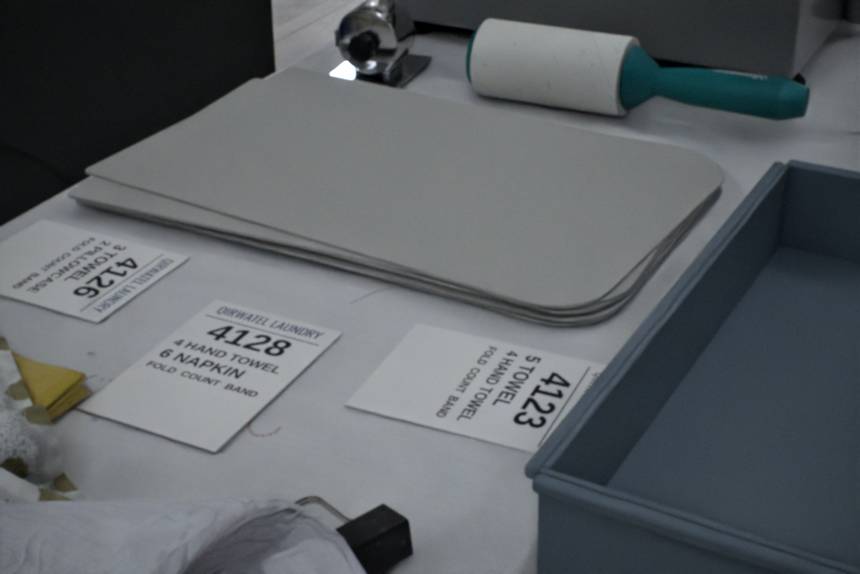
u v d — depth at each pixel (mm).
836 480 521
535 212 709
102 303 662
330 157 778
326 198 730
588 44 835
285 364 608
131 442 562
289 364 608
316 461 548
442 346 619
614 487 521
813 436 547
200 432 563
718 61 887
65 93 1355
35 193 1402
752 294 649
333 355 617
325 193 736
